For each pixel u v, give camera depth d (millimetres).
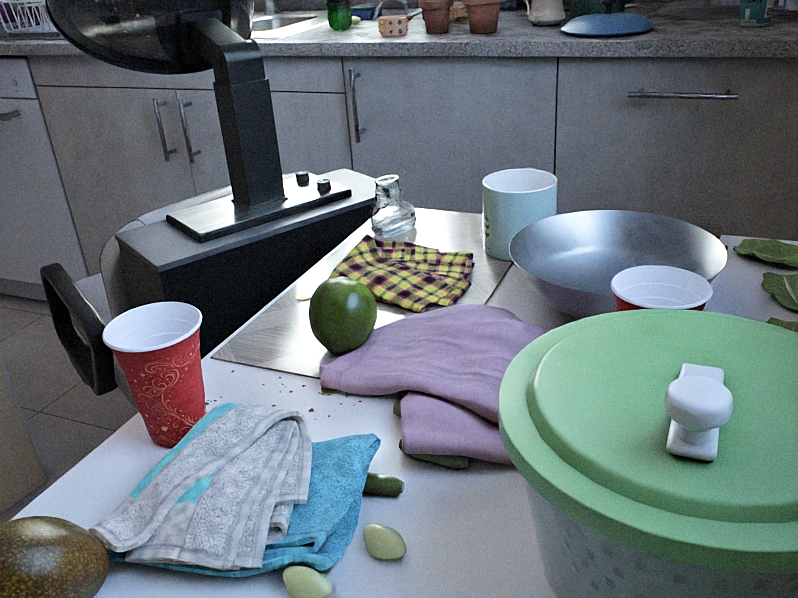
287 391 715
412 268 892
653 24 1534
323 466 570
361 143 1809
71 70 2067
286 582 492
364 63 1713
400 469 603
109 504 589
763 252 907
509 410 447
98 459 641
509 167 1686
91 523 572
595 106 1552
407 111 1724
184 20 1134
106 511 583
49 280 1457
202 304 1092
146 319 651
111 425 1980
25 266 2529
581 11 1727
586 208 1658
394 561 518
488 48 1556
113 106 2065
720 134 1480
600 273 867
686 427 374
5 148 2309
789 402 421
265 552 514
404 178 1805
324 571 514
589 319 537
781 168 1464
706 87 1452
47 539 462
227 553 498
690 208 1568
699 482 370
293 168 1920
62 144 2207
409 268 891
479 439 606
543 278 842
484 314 767
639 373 456
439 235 1025
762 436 396
